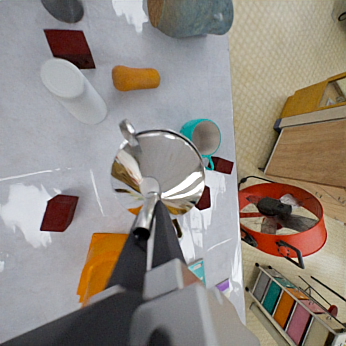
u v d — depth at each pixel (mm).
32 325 356
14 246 321
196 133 442
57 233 351
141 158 133
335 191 1081
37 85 302
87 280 319
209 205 452
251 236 992
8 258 321
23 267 332
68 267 370
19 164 307
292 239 847
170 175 130
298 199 1184
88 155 354
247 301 1898
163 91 403
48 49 301
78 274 381
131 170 135
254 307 1895
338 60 1967
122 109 369
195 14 312
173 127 428
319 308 1414
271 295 1596
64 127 329
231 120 505
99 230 386
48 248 348
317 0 1654
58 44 267
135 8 351
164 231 75
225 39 455
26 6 281
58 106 320
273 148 1699
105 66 343
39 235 337
